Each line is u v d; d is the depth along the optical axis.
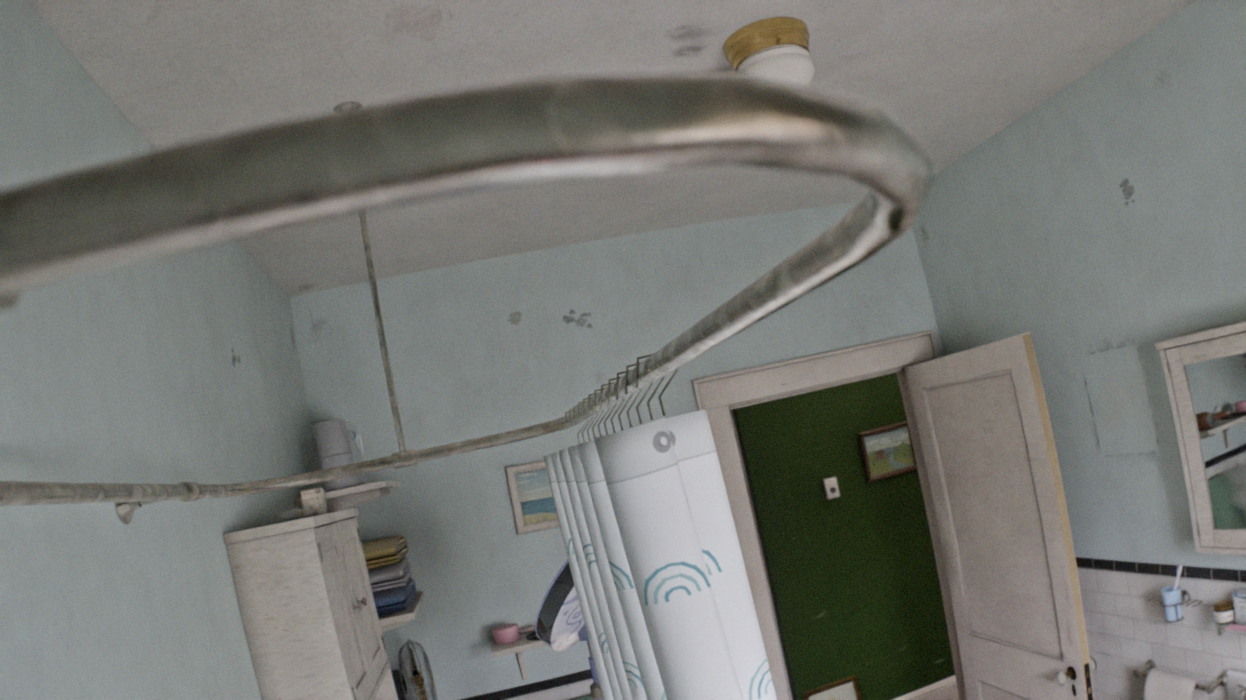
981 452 2.746
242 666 1.424
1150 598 2.246
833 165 0.202
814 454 4.480
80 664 0.812
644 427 0.758
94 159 1.125
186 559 1.271
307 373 2.752
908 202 0.257
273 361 2.316
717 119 0.172
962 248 2.965
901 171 0.227
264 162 0.146
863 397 4.580
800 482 4.444
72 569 0.855
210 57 1.203
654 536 0.749
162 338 1.364
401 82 1.488
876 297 3.203
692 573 0.750
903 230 0.304
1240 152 1.663
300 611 1.524
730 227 3.118
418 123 0.152
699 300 3.057
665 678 0.754
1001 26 1.736
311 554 1.543
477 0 1.271
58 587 0.808
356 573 1.996
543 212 2.534
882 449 4.550
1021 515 2.558
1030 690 2.599
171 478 1.284
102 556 0.949
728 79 0.175
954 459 2.937
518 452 2.860
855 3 1.535
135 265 1.271
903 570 4.500
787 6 1.508
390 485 2.402
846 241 0.343
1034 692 2.575
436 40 1.368
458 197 2.216
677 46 1.602
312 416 2.738
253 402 1.983
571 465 0.994
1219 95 1.681
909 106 2.210
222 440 1.642
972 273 2.936
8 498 0.573
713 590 0.812
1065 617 2.359
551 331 2.936
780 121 0.180
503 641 2.593
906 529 4.534
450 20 1.313
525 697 2.755
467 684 2.723
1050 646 2.472
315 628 1.525
